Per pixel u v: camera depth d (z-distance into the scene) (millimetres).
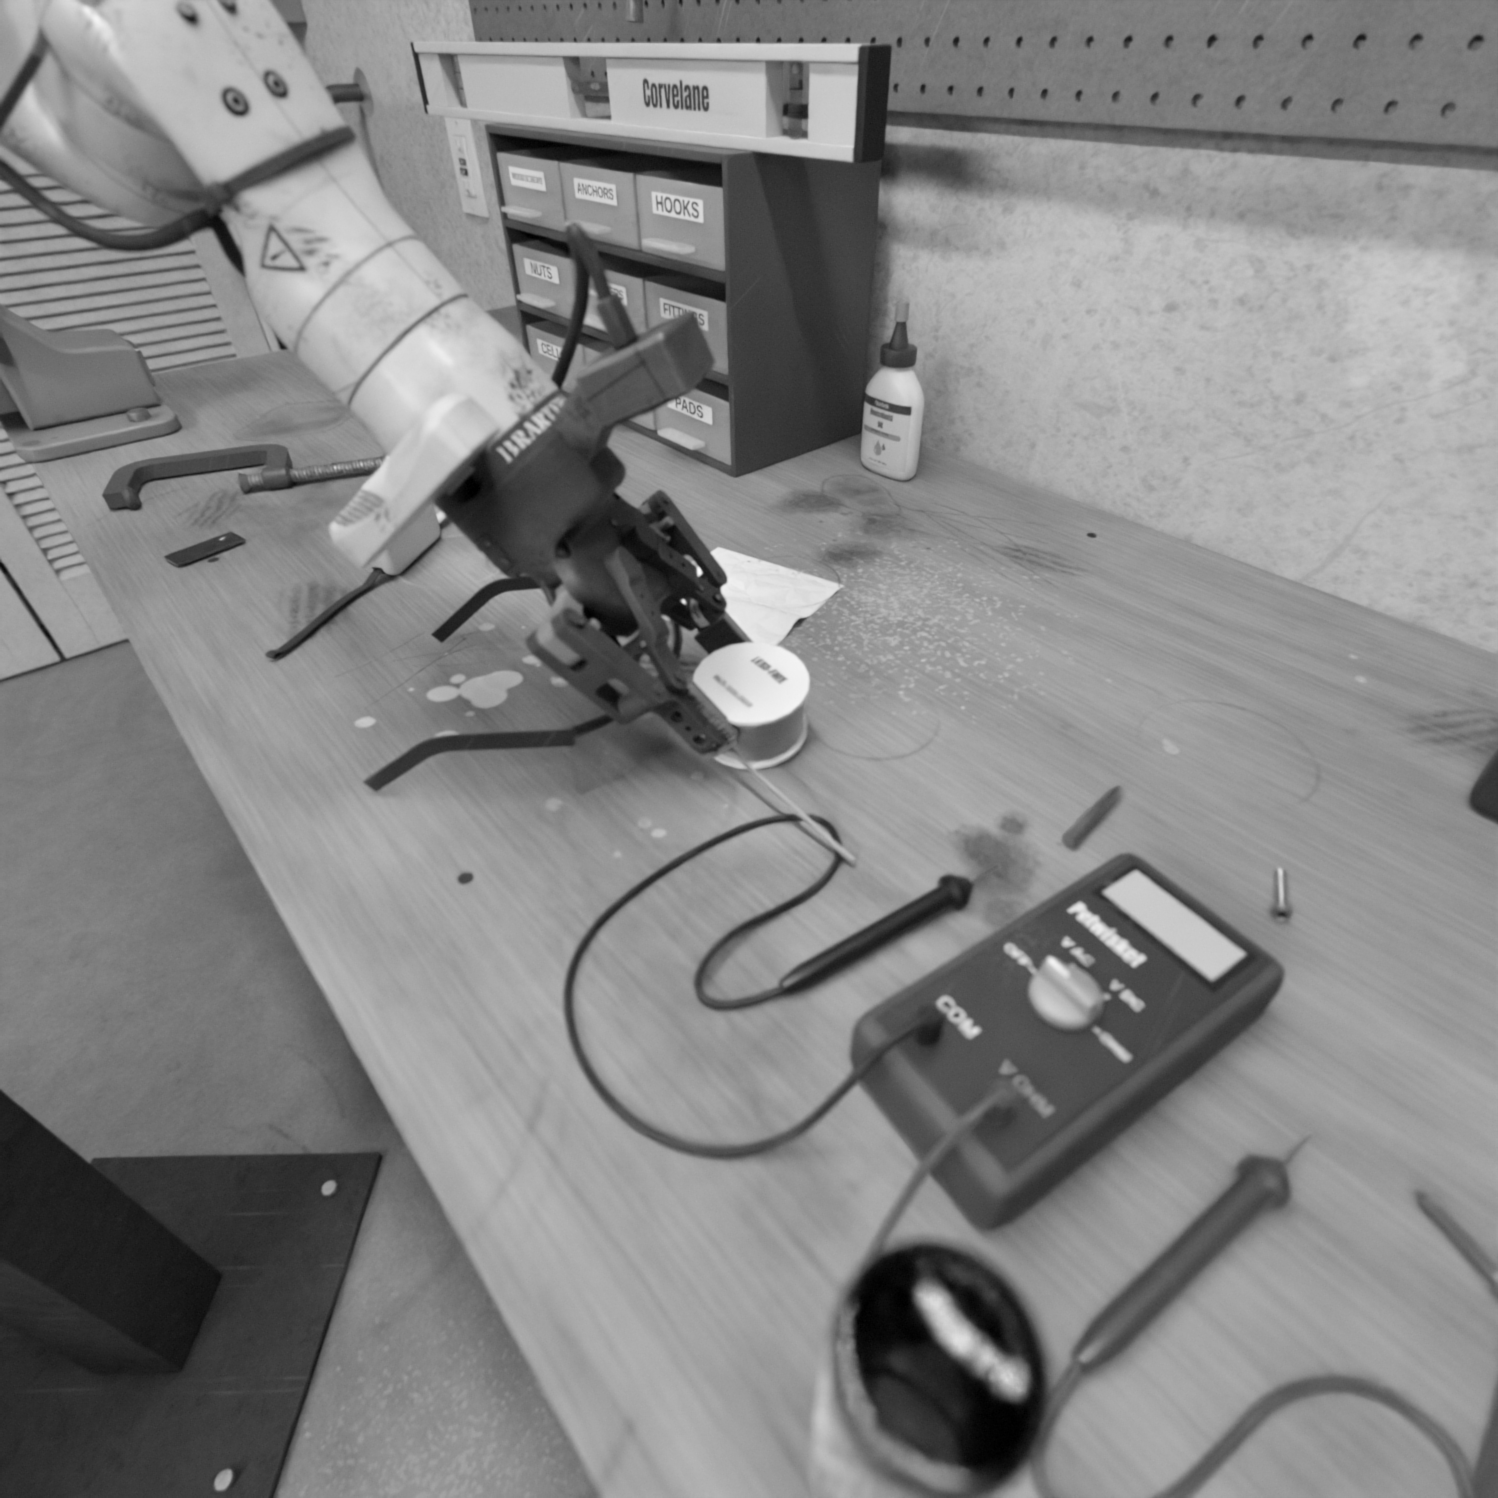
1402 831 395
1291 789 417
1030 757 437
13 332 729
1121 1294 244
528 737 389
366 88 1262
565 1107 297
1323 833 394
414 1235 1094
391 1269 1064
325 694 484
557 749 445
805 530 635
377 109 1273
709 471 721
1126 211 558
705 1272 257
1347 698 473
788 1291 253
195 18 277
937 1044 279
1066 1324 246
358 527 328
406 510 318
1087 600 555
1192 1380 235
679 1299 252
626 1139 288
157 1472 906
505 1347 1000
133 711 1949
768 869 381
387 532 326
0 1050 1300
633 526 412
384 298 321
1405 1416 229
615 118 661
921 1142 273
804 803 413
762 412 693
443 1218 1109
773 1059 311
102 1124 1209
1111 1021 284
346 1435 939
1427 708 465
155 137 298
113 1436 929
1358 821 400
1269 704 469
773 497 680
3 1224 748
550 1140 288
